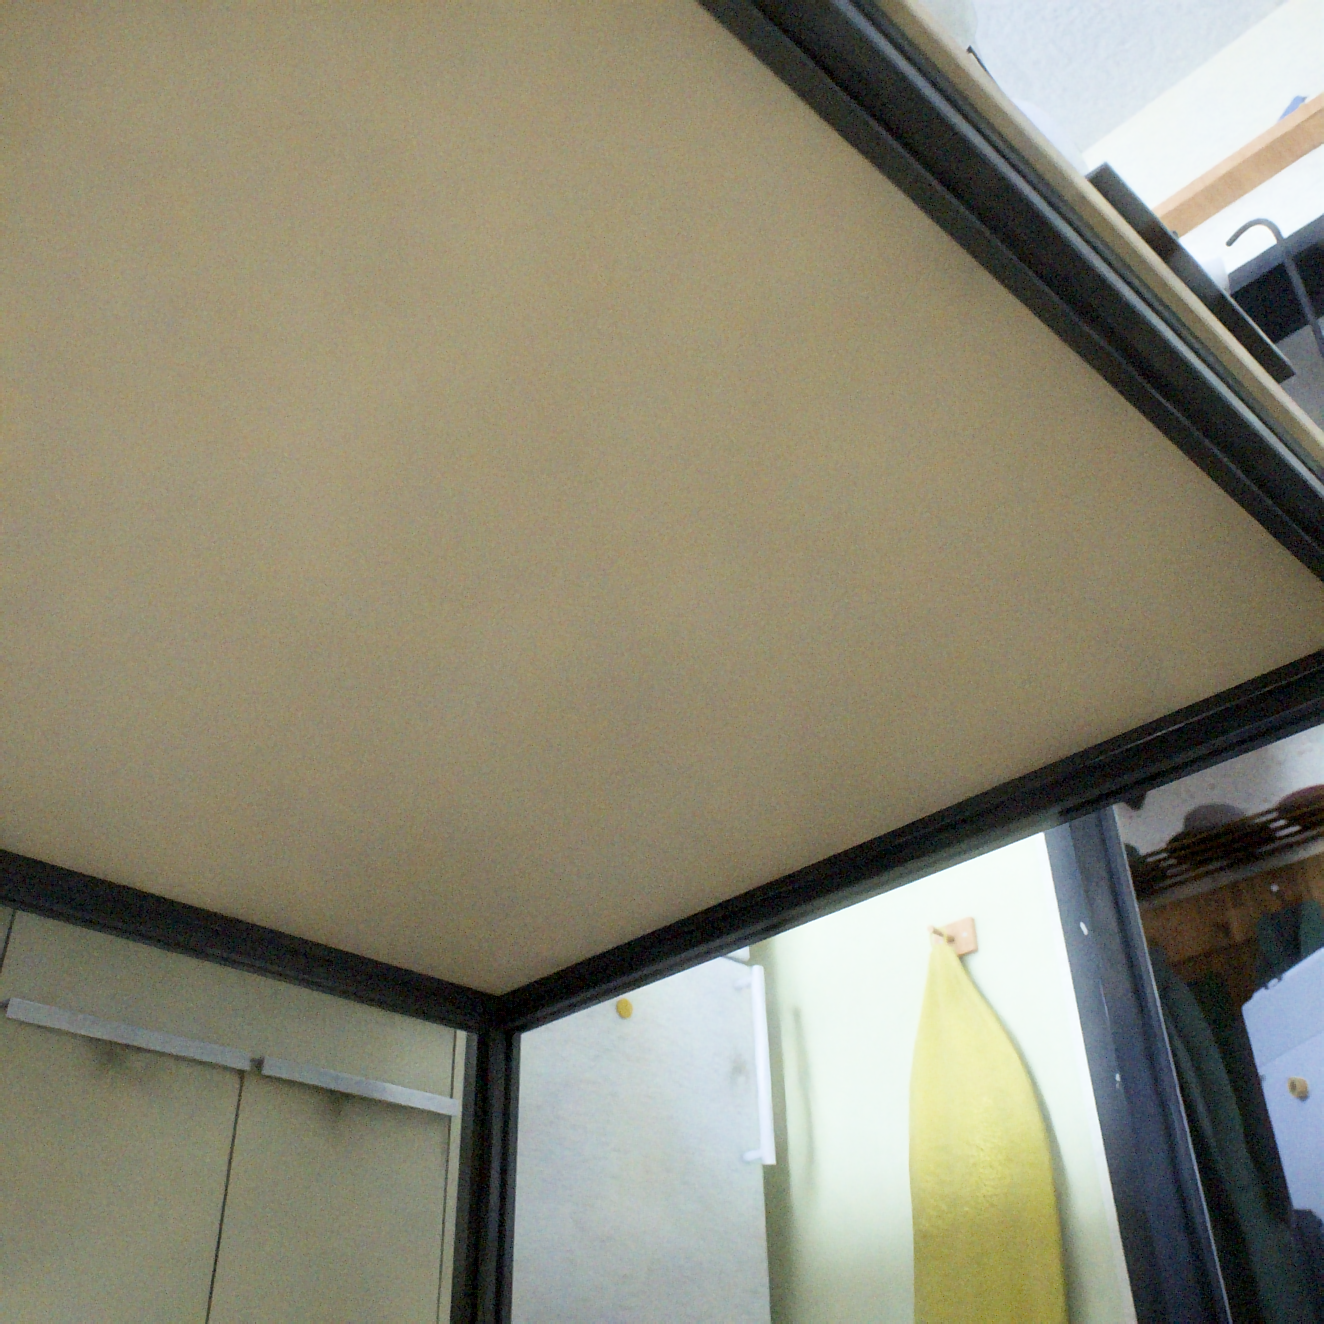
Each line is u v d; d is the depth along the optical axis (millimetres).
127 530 1018
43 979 1687
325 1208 1816
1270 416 914
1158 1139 2014
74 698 1214
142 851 1474
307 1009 1920
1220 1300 1945
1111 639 1148
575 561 1053
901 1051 2336
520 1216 1946
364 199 773
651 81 713
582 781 1349
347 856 1488
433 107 724
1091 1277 1946
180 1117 1733
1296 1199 2133
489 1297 1654
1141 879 3866
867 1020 2416
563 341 864
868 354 875
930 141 693
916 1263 2092
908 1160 2246
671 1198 2152
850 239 799
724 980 2449
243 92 716
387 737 1275
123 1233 1627
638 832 1444
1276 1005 2220
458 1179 2047
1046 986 2171
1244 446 885
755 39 646
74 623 1117
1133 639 1148
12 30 686
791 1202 2396
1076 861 2203
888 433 936
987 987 2253
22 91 715
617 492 986
